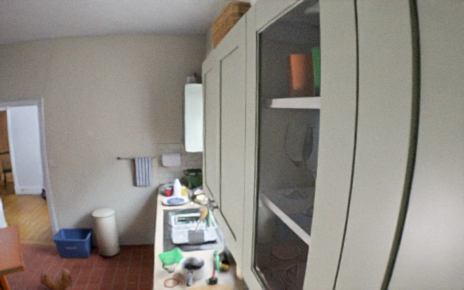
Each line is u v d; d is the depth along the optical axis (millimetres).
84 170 3162
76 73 2954
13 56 2677
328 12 284
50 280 2233
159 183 3431
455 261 144
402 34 184
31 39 2668
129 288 2511
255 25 541
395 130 203
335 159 294
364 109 242
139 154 3317
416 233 185
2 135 6066
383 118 217
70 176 3123
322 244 319
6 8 1637
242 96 659
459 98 145
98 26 2601
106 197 3286
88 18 2301
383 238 215
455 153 151
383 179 218
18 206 4340
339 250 282
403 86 190
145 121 3274
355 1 238
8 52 2646
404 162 194
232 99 792
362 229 245
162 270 1544
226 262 1632
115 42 3020
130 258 3112
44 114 2919
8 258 1478
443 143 162
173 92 3306
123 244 3413
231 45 752
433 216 169
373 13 213
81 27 2552
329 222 305
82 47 2920
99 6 2034
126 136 3241
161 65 3214
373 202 231
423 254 175
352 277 255
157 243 1887
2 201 4471
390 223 207
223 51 860
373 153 232
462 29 134
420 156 184
